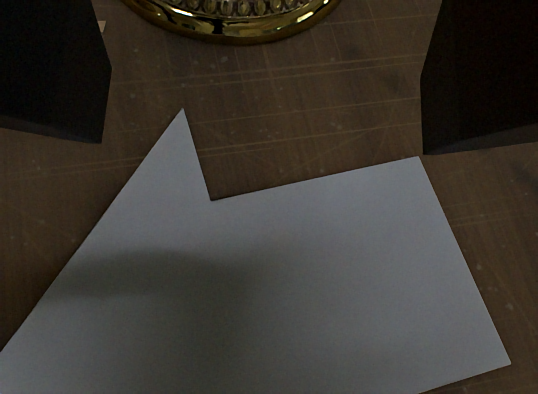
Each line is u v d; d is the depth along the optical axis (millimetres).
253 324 177
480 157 214
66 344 168
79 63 66
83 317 172
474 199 206
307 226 192
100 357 168
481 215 204
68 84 63
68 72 63
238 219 190
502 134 53
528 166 215
